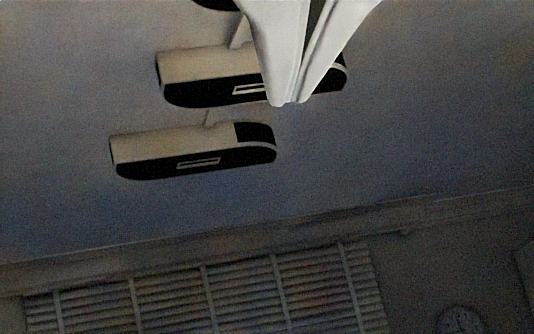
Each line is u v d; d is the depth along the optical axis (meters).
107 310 5.197
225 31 3.238
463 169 5.284
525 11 3.613
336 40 0.144
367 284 5.492
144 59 3.293
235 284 5.349
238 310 5.301
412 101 4.195
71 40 3.067
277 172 4.654
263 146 3.977
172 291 5.292
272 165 4.548
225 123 3.926
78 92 3.411
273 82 0.153
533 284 5.641
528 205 5.921
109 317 5.244
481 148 5.014
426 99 4.210
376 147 4.639
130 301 5.215
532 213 5.927
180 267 5.318
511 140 5.003
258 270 5.405
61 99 3.431
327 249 5.529
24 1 2.802
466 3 3.444
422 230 5.755
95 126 3.705
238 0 0.127
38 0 2.814
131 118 3.711
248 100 3.518
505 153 5.186
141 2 2.950
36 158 3.861
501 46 3.863
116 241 5.091
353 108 4.118
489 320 5.638
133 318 5.187
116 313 5.177
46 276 5.065
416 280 5.640
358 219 5.491
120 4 2.934
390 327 5.514
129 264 5.169
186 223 5.073
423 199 5.568
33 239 4.764
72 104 3.487
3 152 3.737
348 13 0.137
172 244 5.221
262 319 5.316
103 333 5.129
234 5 2.863
